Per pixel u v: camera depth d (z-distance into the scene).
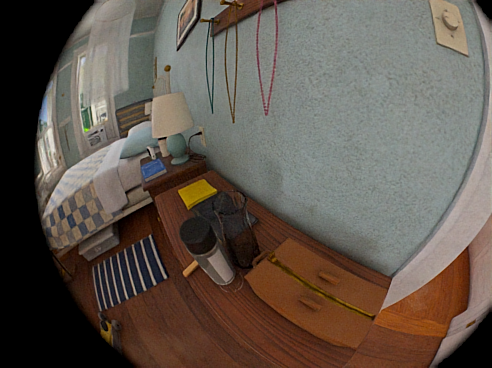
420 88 0.171
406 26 0.132
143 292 0.490
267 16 0.287
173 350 0.217
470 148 0.132
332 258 0.363
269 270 0.248
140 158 0.861
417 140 0.208
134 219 1.036
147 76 1.882
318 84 0.296
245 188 0.670
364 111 0.258
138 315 0.309
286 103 0.369
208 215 0.473
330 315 0.166
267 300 0.218
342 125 0.299
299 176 0.431
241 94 0.465
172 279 0.676
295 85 0.332
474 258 0.413
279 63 0.333
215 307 0.228
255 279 0.230
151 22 1.292
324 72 0.277
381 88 0.220
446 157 0.174
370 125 0.261
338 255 0.370
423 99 0.175
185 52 0.670
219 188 0.627
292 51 0.298
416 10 0.097
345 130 0.299
